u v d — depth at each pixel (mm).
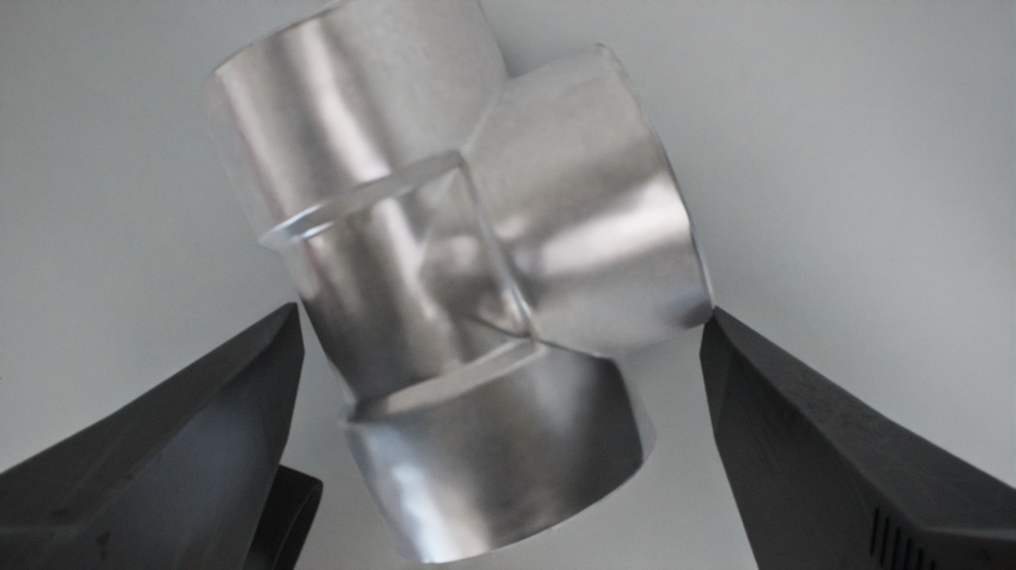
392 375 107
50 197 152
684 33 140
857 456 84
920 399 145
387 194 103
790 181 142
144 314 153
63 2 147
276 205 105
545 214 100
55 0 147
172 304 153
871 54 139
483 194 101
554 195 100
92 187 151
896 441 87
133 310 153
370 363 108
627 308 105
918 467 82
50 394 157
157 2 146
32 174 151
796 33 139
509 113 106
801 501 94
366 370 109
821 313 145
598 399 110
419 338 105
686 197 144
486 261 102
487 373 103
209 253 151
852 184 141
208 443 95
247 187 109
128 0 146
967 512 75
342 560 157
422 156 101
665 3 140
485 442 103
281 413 116
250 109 103
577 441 107
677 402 148
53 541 68
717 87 141
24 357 156
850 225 142
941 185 140
